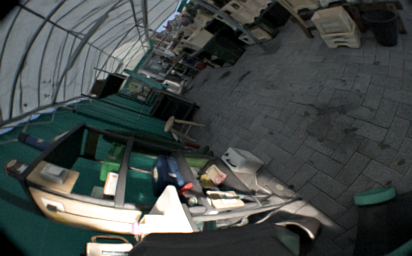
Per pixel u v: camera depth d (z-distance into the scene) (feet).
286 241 0.188
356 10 1.163
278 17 4.644
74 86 6.287
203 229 0.320
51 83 3.871
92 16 3.432
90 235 1.166
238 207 2.100
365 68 1.857
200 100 8.669
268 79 4.481
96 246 0.623
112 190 1.481
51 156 1.182
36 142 1.161
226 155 3.291
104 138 2.905
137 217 1.228
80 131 2.238
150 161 5.008
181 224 0.714
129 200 2.737
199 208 1.727
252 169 3.111
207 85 8.986
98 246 0.639
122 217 1.145
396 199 0.626
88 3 2.238
